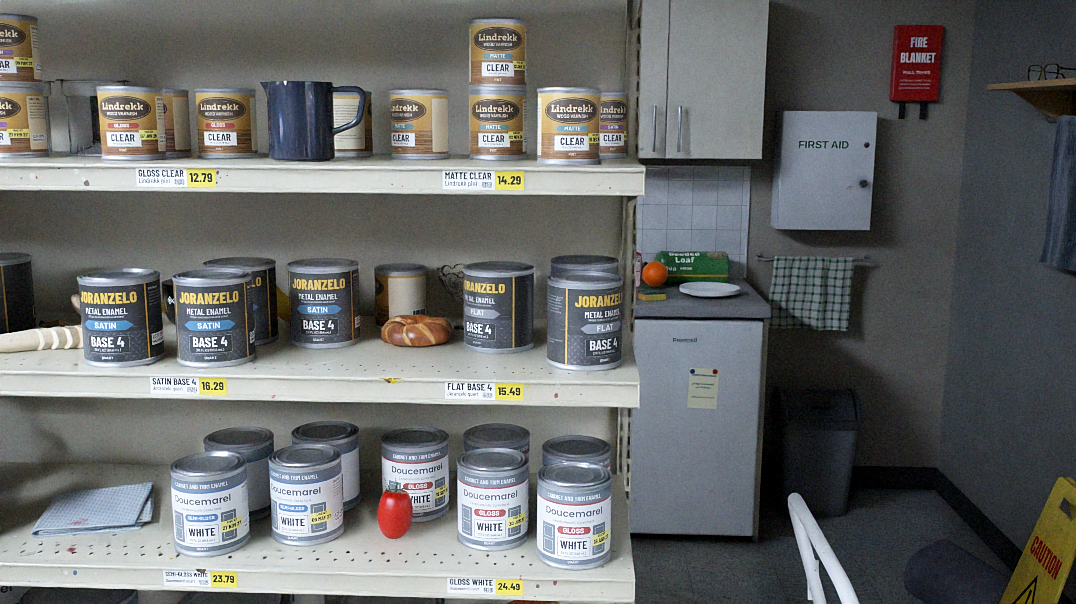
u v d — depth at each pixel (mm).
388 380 1311
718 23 3589
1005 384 3509
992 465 3609
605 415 1747
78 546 1440
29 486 1670
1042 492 3218
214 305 1340
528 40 1635
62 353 1431
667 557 3525
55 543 1449
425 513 1533
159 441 1795
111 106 1339
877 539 3686
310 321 1459
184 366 1366
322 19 1644
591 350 1342
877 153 3941
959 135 3914
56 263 1742
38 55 1427
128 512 1533
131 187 1280
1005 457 3500
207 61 1666
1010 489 3456
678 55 3616
